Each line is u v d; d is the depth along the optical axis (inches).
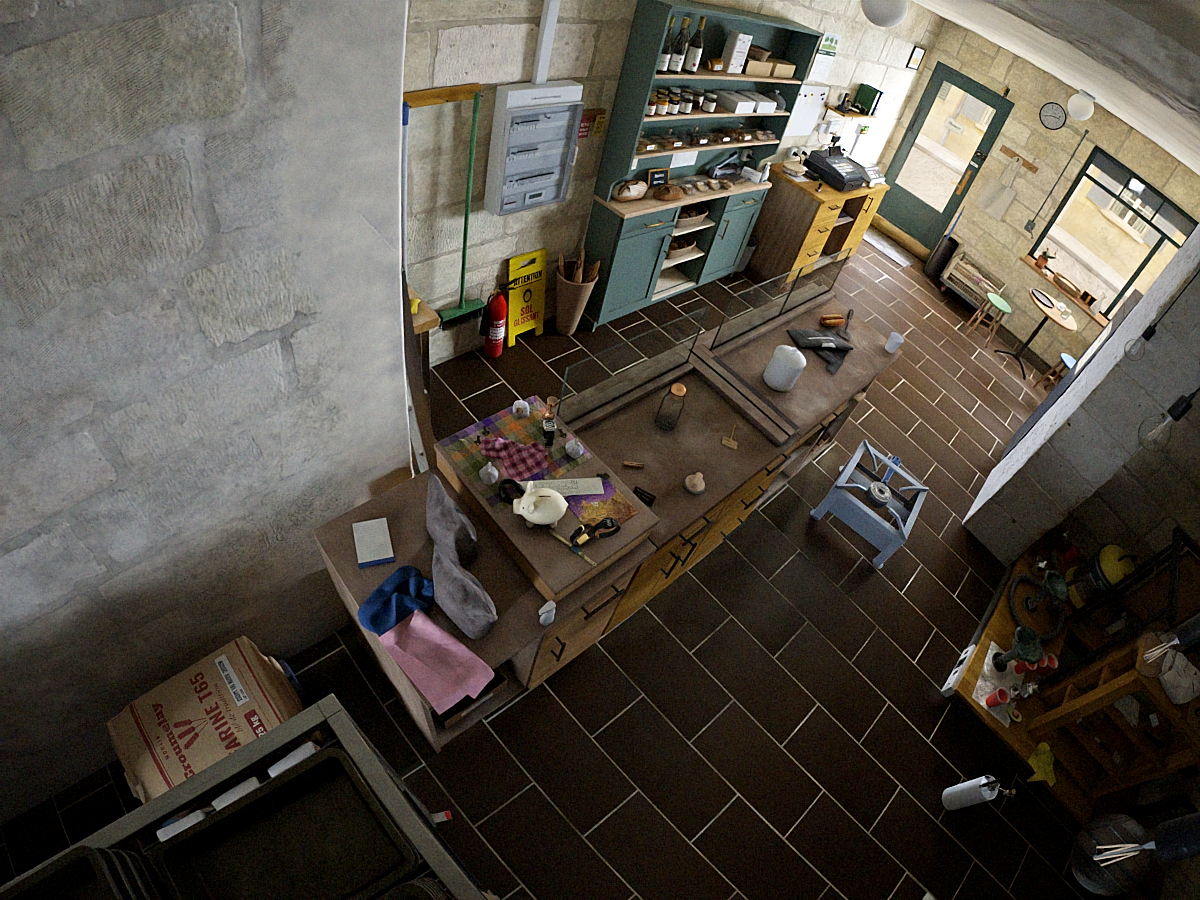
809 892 75.62
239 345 44.92
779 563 117.14
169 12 23.37
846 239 195.75
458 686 56.35
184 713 57.12
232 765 21.45
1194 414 94.44
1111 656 84.30
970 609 118.23
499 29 82.20
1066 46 49.88
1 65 18.07
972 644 110.54
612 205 126.37
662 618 104.66
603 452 79.96
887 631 110.95
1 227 23.66
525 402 74.04
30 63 19.26
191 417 45.24
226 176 33.99
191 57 26.40
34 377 31.11
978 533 132.23
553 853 75.24
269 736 22.83
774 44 127.02
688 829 80.81
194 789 20.18
